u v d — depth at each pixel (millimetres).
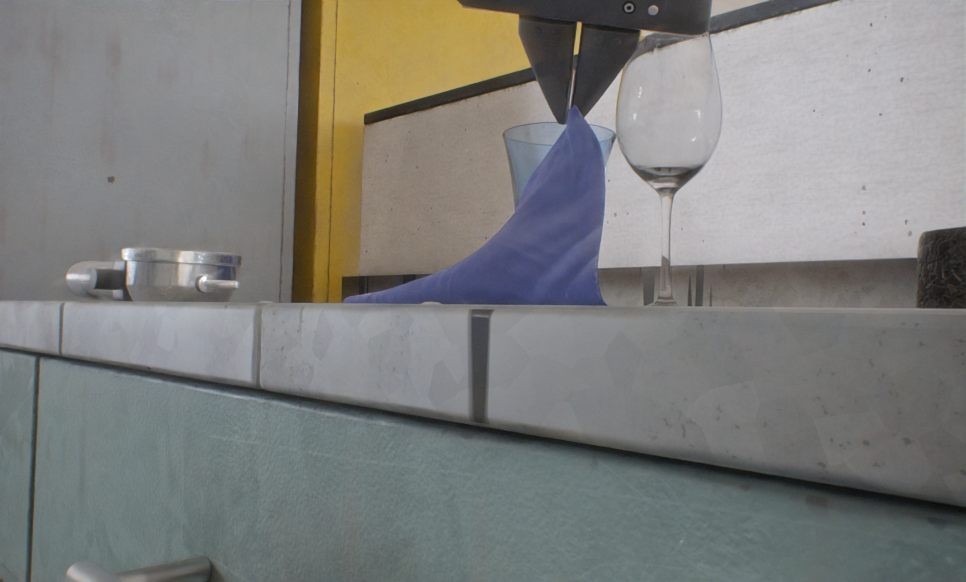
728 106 881
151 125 1174
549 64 523
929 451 115
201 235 1226
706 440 141
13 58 1051
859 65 781
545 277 483
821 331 127
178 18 1202
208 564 304
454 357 189
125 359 338
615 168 988
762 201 848
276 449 274
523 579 190
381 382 209
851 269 744
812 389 128
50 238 1081
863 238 772
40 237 1072
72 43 1100
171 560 330
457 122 1202
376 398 211
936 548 127
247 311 263
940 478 114
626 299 925
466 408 186
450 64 1575
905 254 744
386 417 232
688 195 912
